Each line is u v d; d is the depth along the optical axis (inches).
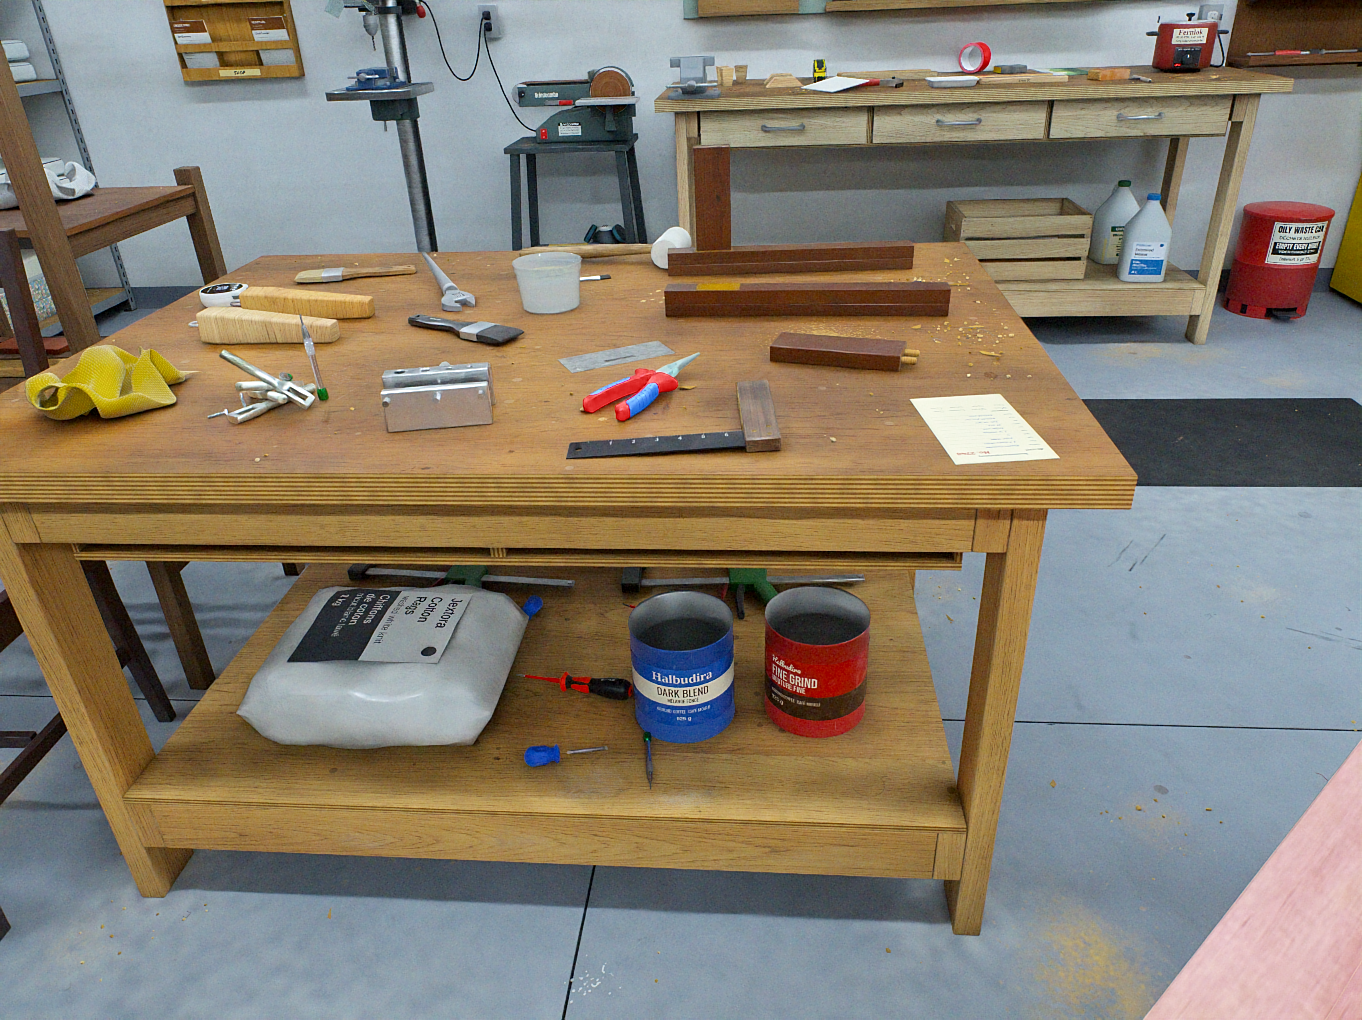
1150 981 50.79
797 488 38.65
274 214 164.02
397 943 54.63
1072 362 131.80
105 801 54.35
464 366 44.19
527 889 57.58
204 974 53.36
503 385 48.47
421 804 52.69
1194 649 75.35
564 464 40.04
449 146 156.26
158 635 82.56
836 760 54.43
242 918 56.54
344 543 44.62
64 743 70.77
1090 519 93.85
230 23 150.01
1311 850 35.43
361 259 73.51
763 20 143.77
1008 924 54.18
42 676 78.07
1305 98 142.61
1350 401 115.92
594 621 67.39
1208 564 85.98
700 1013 50.19
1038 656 75.34
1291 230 138.20
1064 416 42.39
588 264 69.44
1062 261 135.29
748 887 57.09
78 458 42.52
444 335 56.06
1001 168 150.77
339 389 48.87
